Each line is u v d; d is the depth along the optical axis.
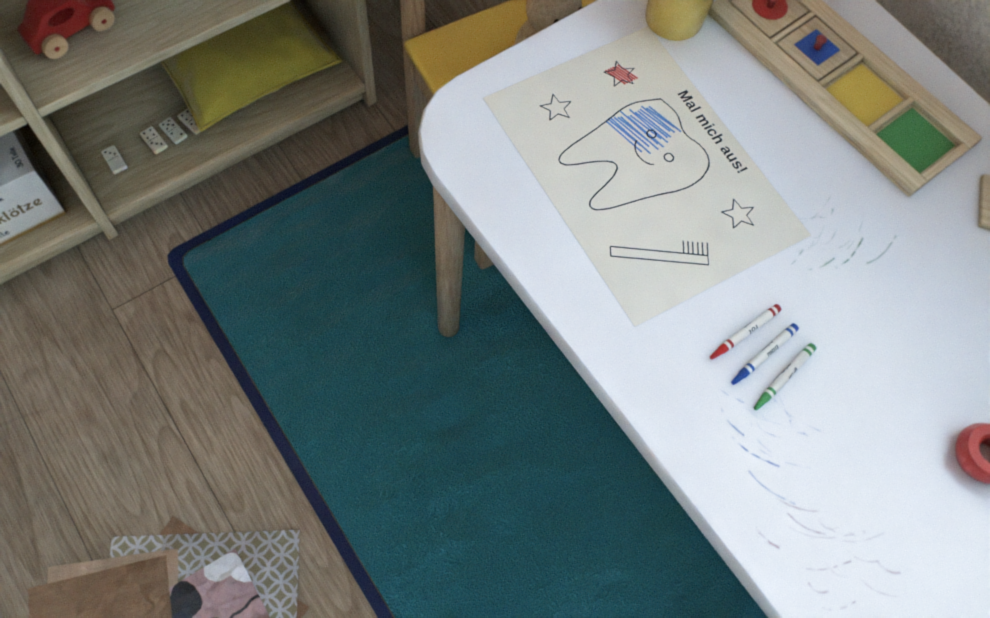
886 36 0.983
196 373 1.358
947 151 0.918
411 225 1.467
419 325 1.395
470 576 1.244
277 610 1.220
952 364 0.827
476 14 1.269
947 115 0.928
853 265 0.866
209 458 1.306
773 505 0.770
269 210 1.471
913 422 0.804
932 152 0.917
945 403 0.812
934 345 0.835
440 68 1.228
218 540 1.256
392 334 1.388
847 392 0.813
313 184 1.498
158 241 1.447
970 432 0.779
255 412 1.336
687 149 0.915
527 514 1.281
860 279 0.860
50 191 1.344
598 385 0.811
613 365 0.818
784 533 0.760
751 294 0.851
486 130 0.918
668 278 0.855
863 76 0.954
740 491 0.774
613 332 0.831
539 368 1.372
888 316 0.845
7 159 1.295
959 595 0.744
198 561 1.244
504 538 1.267
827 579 0.746
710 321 0.838
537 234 0.871
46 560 1.241
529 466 1.310
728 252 0.868
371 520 1.272
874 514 0.769
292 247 1.445
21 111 1.142
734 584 1.250
